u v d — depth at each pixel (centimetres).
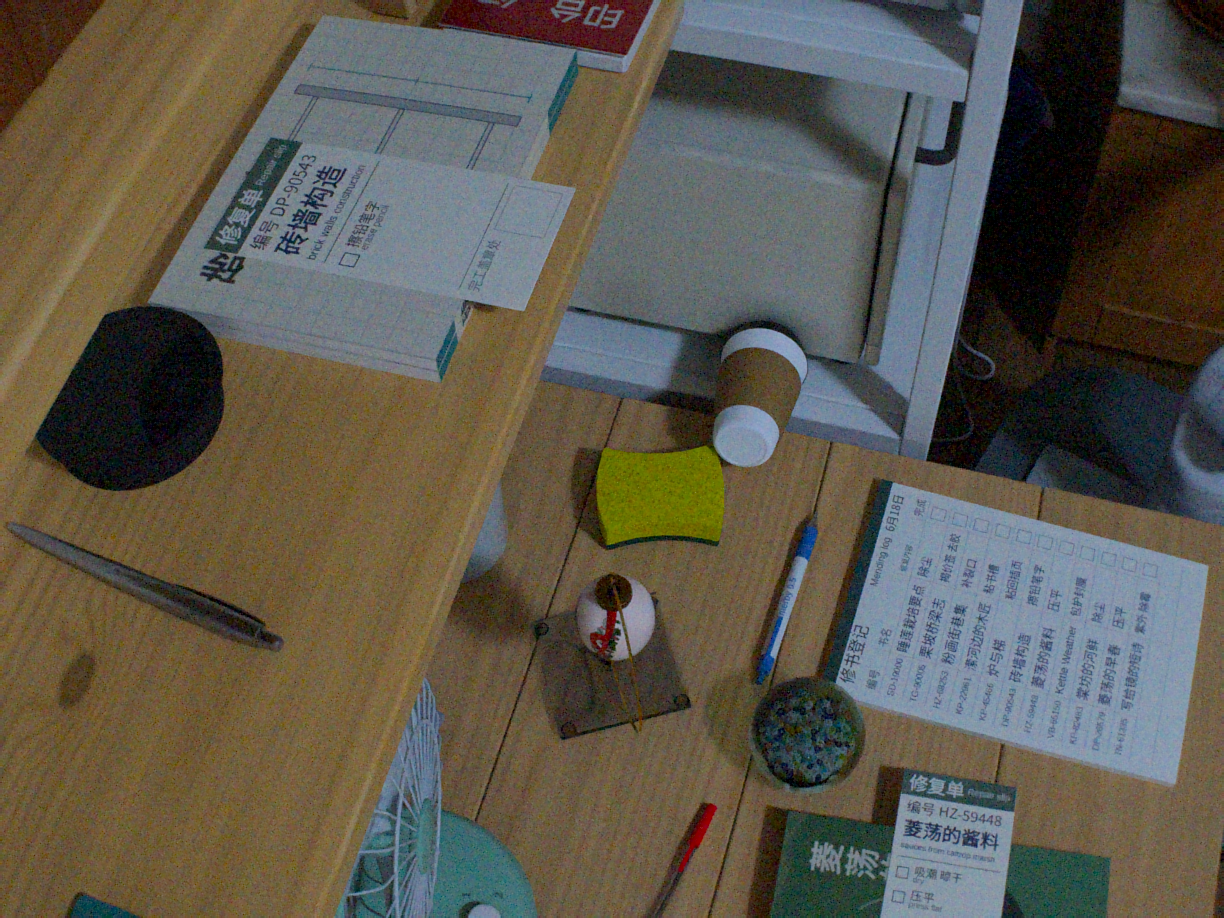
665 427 112.4
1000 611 101.7
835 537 106.4
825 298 107.9
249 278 65.5
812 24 85.3
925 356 103.7
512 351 64.5
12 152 29.8
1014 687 98.4
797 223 102.5
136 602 58.1
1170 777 94.0
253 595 58.2
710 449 107.8
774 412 106.0
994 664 99.4
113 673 56.4
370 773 53.8
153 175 29.9
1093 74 199.2
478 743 98.5
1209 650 99.8
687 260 108.9
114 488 61.0
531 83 71.9
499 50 73.5
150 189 29.9
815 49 84.6
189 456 61.4
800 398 114.7
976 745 96.9
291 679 56.0
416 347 62.8
